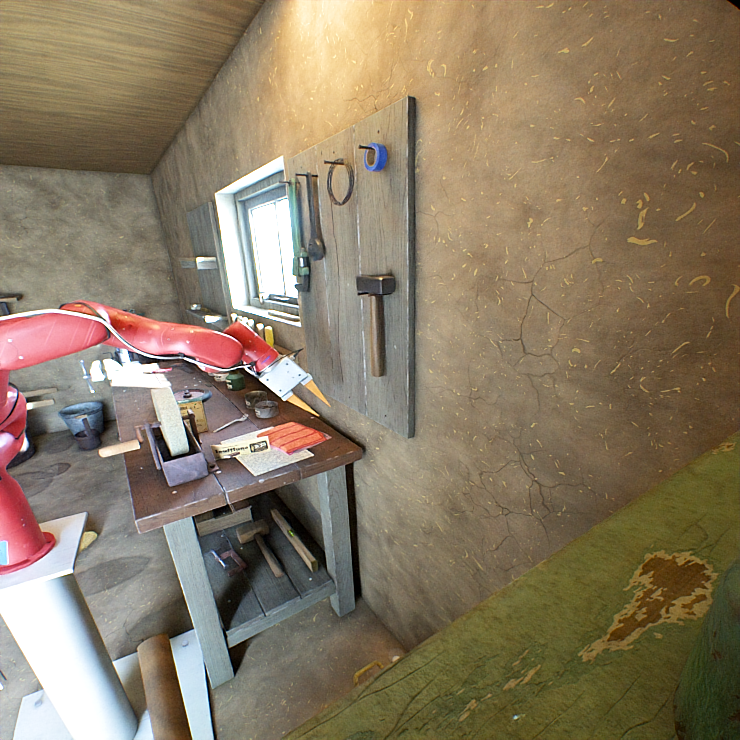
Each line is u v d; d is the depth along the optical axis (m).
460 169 0.672
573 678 0.142
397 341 0.912
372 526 1.322
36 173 2.718
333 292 1.100
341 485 1.273
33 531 0.841
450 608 1.049
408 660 0.150
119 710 1.068
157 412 1.106
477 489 0.843
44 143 2.201
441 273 0.773
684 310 0.462
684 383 0.480
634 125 0.459
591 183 0.510
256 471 1.074
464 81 0.624
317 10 0.883
